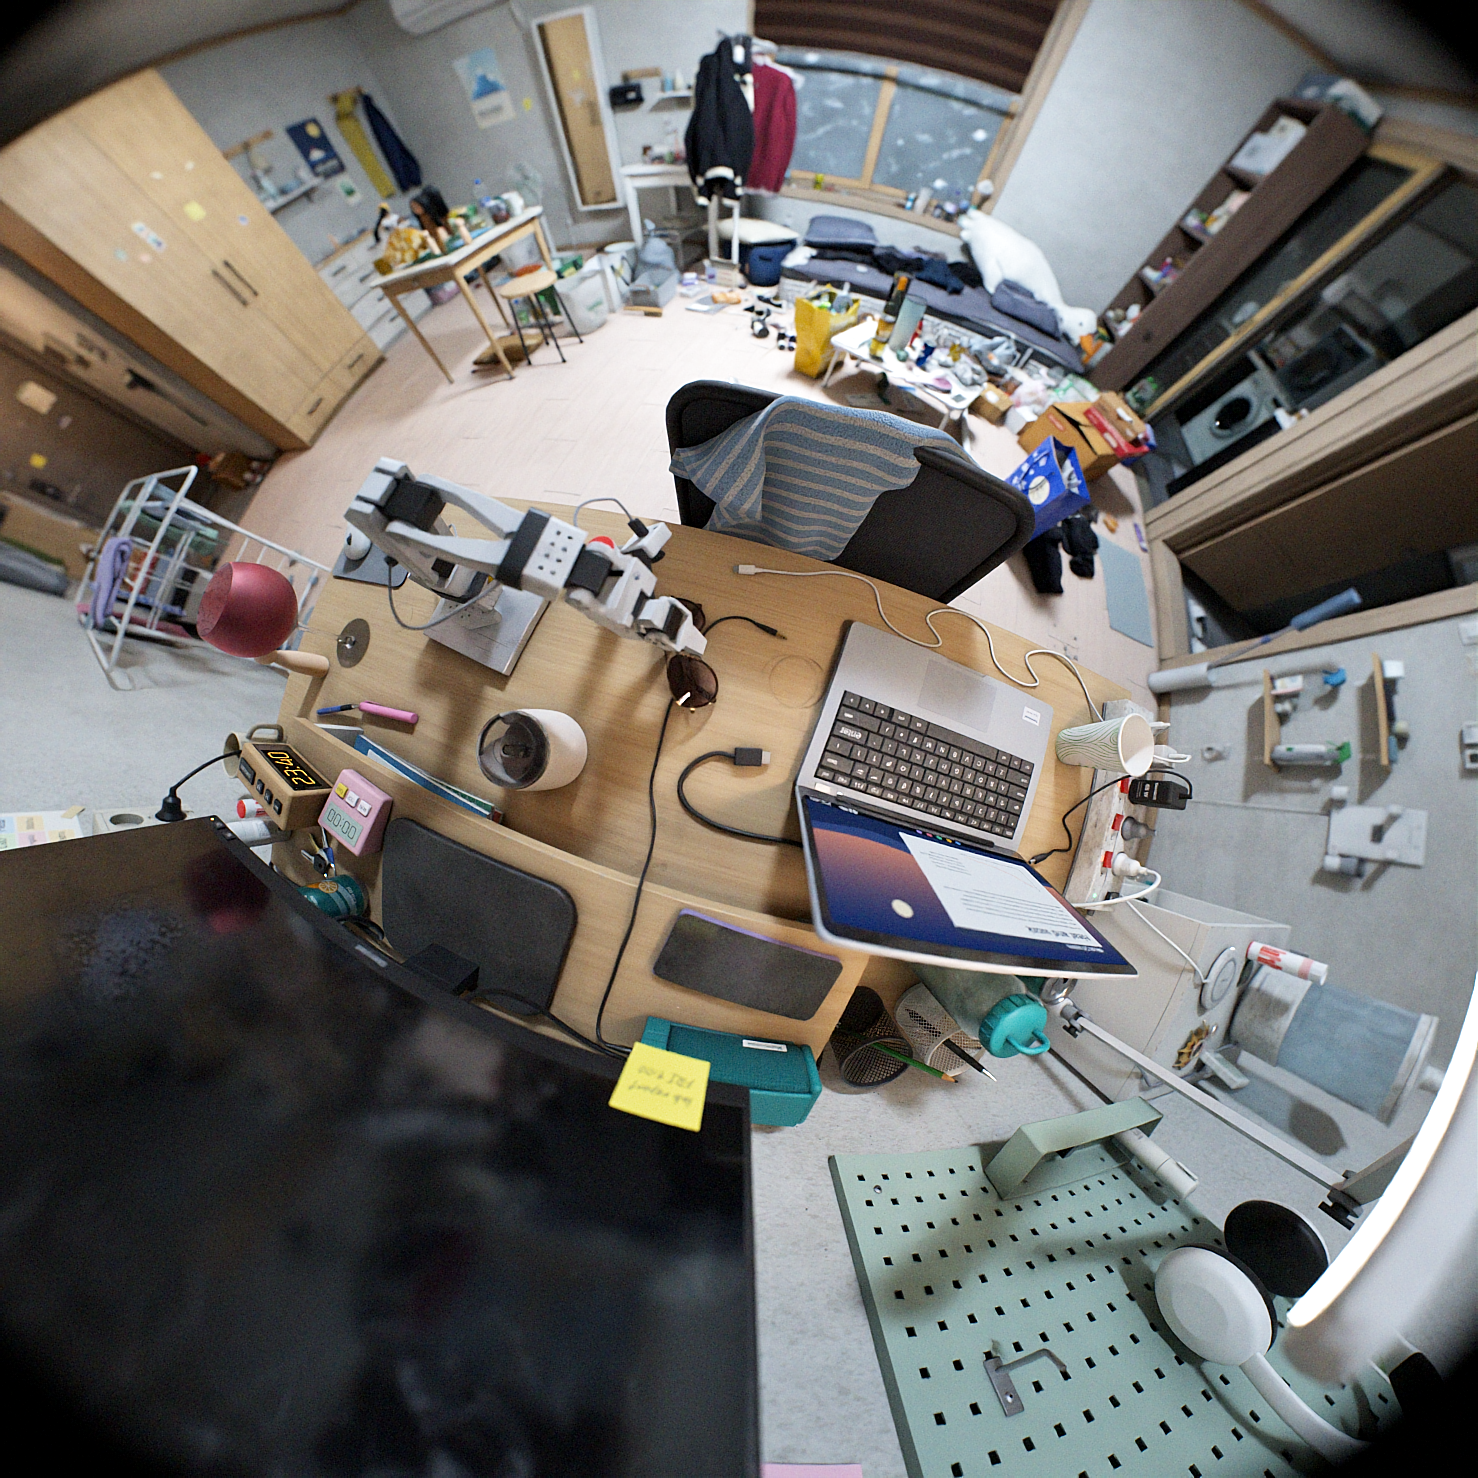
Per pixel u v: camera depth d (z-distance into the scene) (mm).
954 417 1319
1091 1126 129
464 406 1324
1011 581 1202
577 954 263
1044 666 407
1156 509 1190
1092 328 997
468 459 1268
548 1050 145
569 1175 77
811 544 442
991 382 1345
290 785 223
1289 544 637
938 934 182
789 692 399
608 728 393
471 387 1347
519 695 397
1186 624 1218
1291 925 365
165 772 241
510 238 757
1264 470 558
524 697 397
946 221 1006
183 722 364
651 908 270
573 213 1289
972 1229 90
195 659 661
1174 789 276
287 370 894
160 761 246
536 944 252
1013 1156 133
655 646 405
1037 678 401
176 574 669
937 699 382
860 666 386
